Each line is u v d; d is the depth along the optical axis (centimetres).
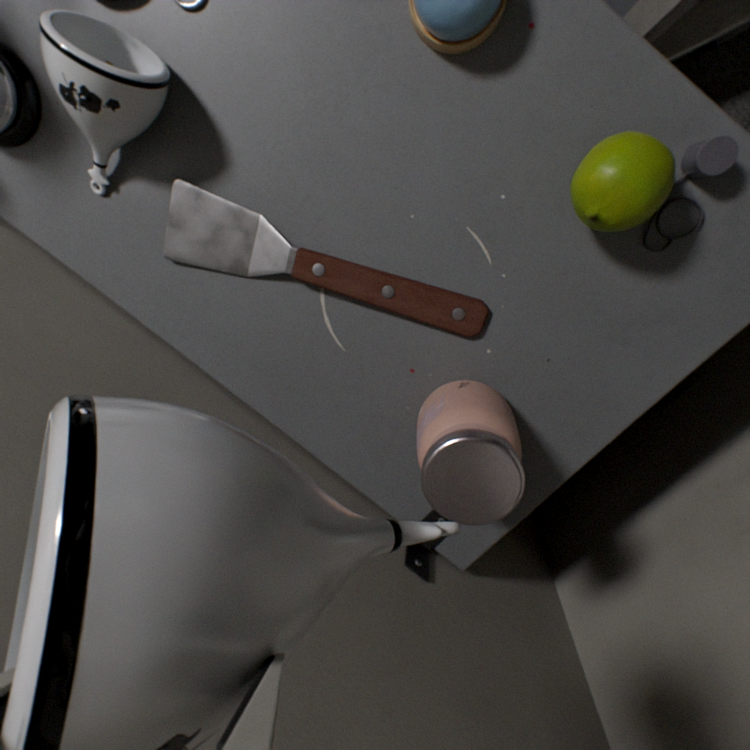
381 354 46.2
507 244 41.9
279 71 40.5
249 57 40.5
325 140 41.5
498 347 44.6
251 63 40.6
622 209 34.5
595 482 73.9
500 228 41.6
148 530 8.5
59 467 8.6
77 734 7.7
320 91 40.5
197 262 45.4
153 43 41.2
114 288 47.9
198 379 48.5
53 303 43.2
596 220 36.0
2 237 46.0
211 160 43.2
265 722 7.6
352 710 31.3
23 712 7.3
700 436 62.8
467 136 40.0
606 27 36.8
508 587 57.1
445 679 38.8
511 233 41.6
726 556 49.3
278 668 9.5
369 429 48.7
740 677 41.8
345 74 39.9
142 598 8.1
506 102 38.9
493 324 44.1
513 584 58.5
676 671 46.0
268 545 10.1
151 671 8.2
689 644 46.6
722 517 52.5
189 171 43.7
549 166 39.8
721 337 41.9
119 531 8.3
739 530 50.1
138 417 10.3
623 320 42.5
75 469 8.5
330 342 46.6
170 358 48.2
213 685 9.0
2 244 45.2
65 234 47.0
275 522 10.6
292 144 41.9
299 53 39.9
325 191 42.7
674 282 41.1
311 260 43.0
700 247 40.1
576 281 42.1
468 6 34.0
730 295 40.9
